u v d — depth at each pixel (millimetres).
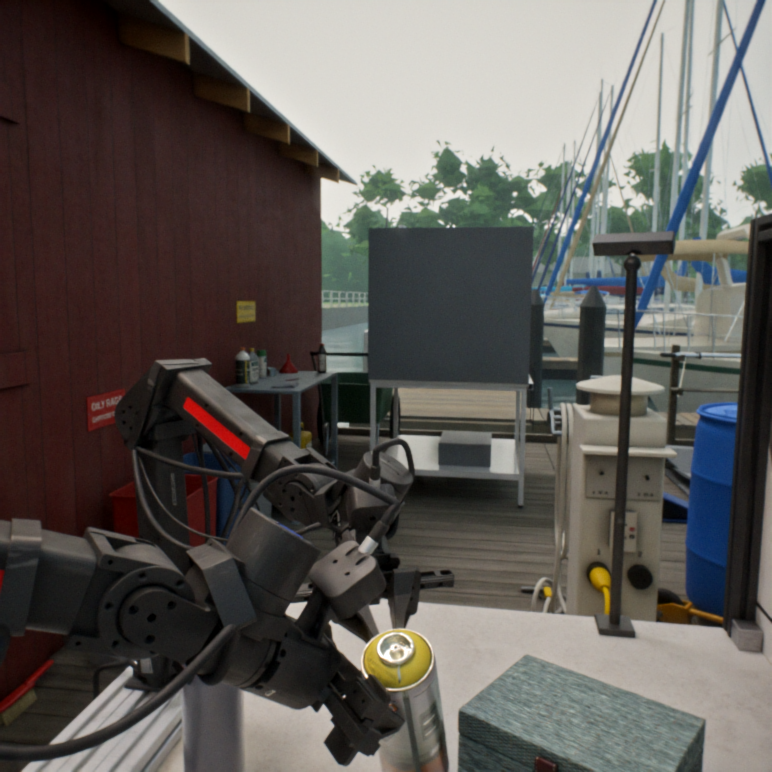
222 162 4164
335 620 706
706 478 2731
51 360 2561
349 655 1108
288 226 5588
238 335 4509
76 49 2668
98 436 2889
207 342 4006
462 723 811
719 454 2677
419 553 3684
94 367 2846
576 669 1072
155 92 3307
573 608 2193
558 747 745
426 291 4418
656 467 2047
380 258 4442
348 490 777
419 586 709
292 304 5761
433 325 4436
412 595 713
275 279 5276
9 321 2252
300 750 875
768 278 1107
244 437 828
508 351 4377
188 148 3687
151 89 3267
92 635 426
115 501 2792
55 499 2606
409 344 4475
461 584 3289
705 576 2755
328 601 521
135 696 920
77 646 418
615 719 795
